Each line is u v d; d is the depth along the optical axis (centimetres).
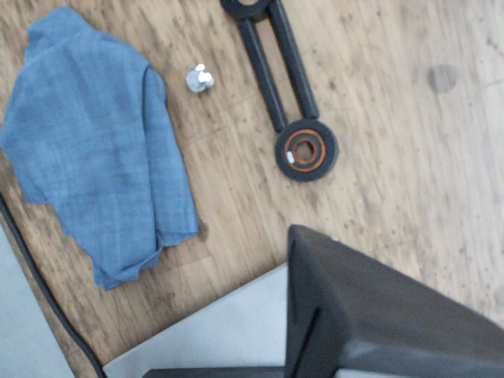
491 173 16.2
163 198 24.0
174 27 19.3
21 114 22.6
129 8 19.7
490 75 14.3
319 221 21.4
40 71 20.8
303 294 6.7
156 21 19.5
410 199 18.5
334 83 17.5
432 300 5.4
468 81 14.8
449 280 19.5
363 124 17.8
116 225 25.5
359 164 18.9
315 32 16.6
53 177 25.8
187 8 18.5
